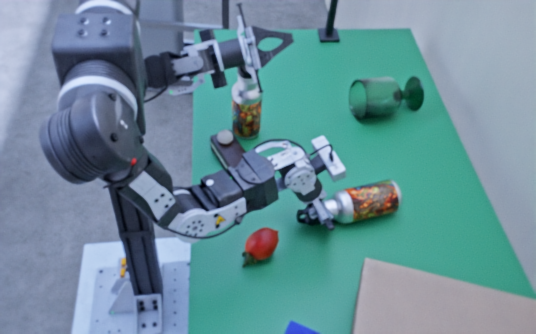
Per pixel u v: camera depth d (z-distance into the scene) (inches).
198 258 42.31
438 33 64.21
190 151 93.02
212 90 56.35
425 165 50.38
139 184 30.16
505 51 49.99
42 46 110.85
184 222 33.25
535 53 45.61
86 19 30.98
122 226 42.16
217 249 42.96
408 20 73.84
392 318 35.06
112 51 29.95
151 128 96.42
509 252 44.23
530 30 46.31
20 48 109.95
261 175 35.43
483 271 42.87
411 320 35.05
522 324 35.35
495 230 45.66
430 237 44.81
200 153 50.07
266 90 56.78
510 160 49.32
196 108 54.31
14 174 87.68
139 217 42.18
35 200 84.33
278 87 57.21
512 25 48.92
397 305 35.71
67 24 30.90
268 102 55.48
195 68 41.96
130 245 44.66
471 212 46.83
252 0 127.24
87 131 26.47
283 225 44.87
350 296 40.71
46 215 82.49
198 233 34.42
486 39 53.30
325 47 62.52
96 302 52.09
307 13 124.58
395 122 54.26
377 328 34.53
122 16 31.78
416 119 54.70
